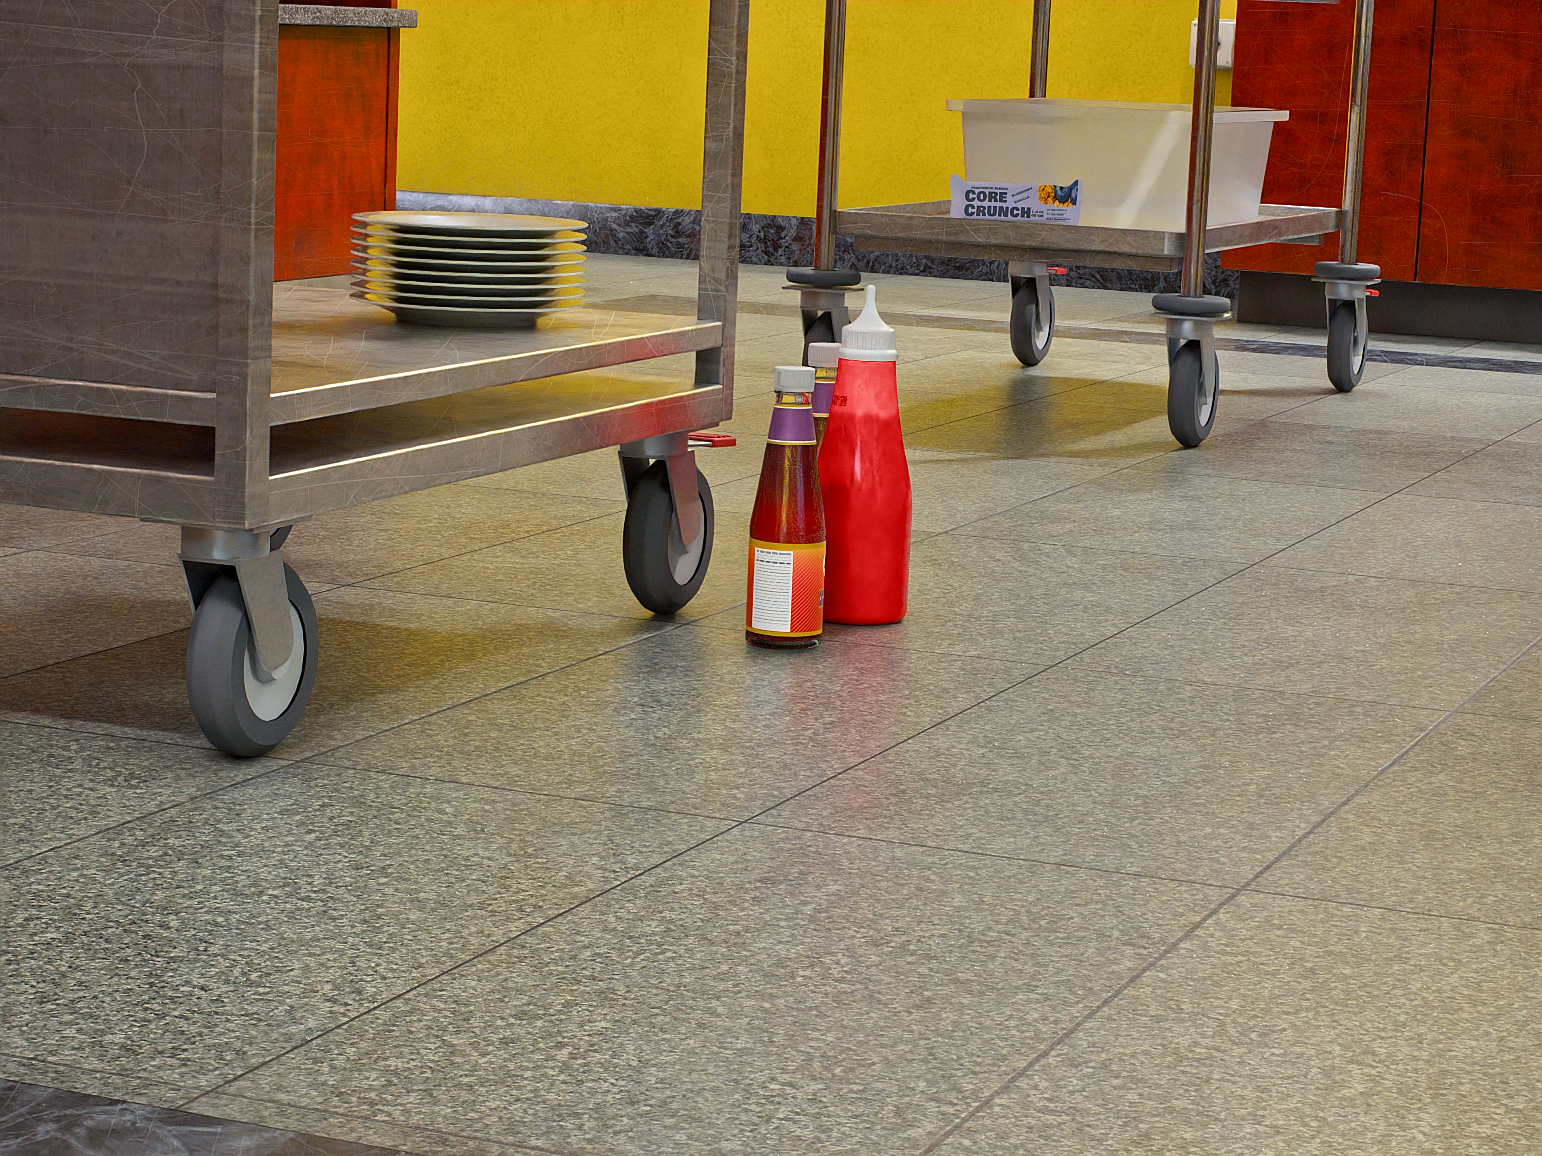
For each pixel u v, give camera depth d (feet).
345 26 18.137
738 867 6.380
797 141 21.943
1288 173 18.849
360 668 8.127
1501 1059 5.374
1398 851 6.737
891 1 21.589
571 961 5.698
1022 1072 5.199
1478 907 6.324
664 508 8.871
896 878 6.350
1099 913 6.161
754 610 8.598
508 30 22.602
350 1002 5.409
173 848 6.335
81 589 9.032
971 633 8.961
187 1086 4.956
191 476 6.793
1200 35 12.939
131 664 8.053
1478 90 18.407
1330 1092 5.167
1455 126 18.477
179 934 5.757
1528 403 15.496
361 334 8.103
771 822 6.750
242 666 6.977
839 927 5.988
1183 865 6.546
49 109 6.836
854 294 20.041
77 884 6.050
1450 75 18.453
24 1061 5.038
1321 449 13.381
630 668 8.275
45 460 6.918
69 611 8.704
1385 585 10.065
